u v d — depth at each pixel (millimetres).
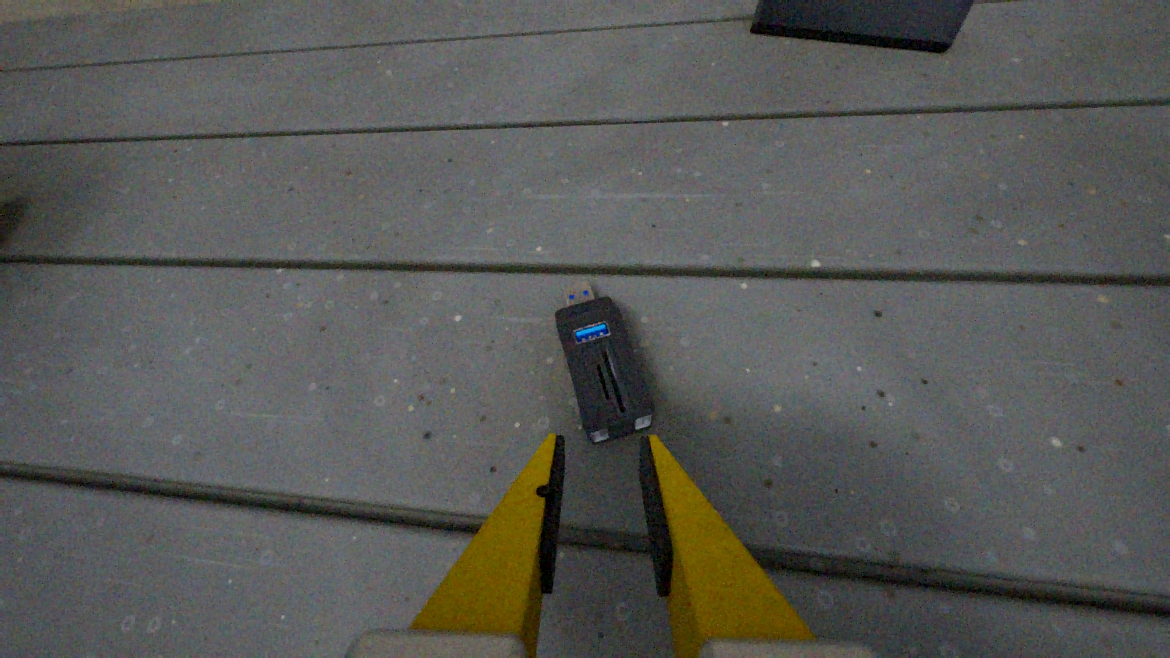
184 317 199
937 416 139
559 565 129
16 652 134
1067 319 150
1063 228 170
